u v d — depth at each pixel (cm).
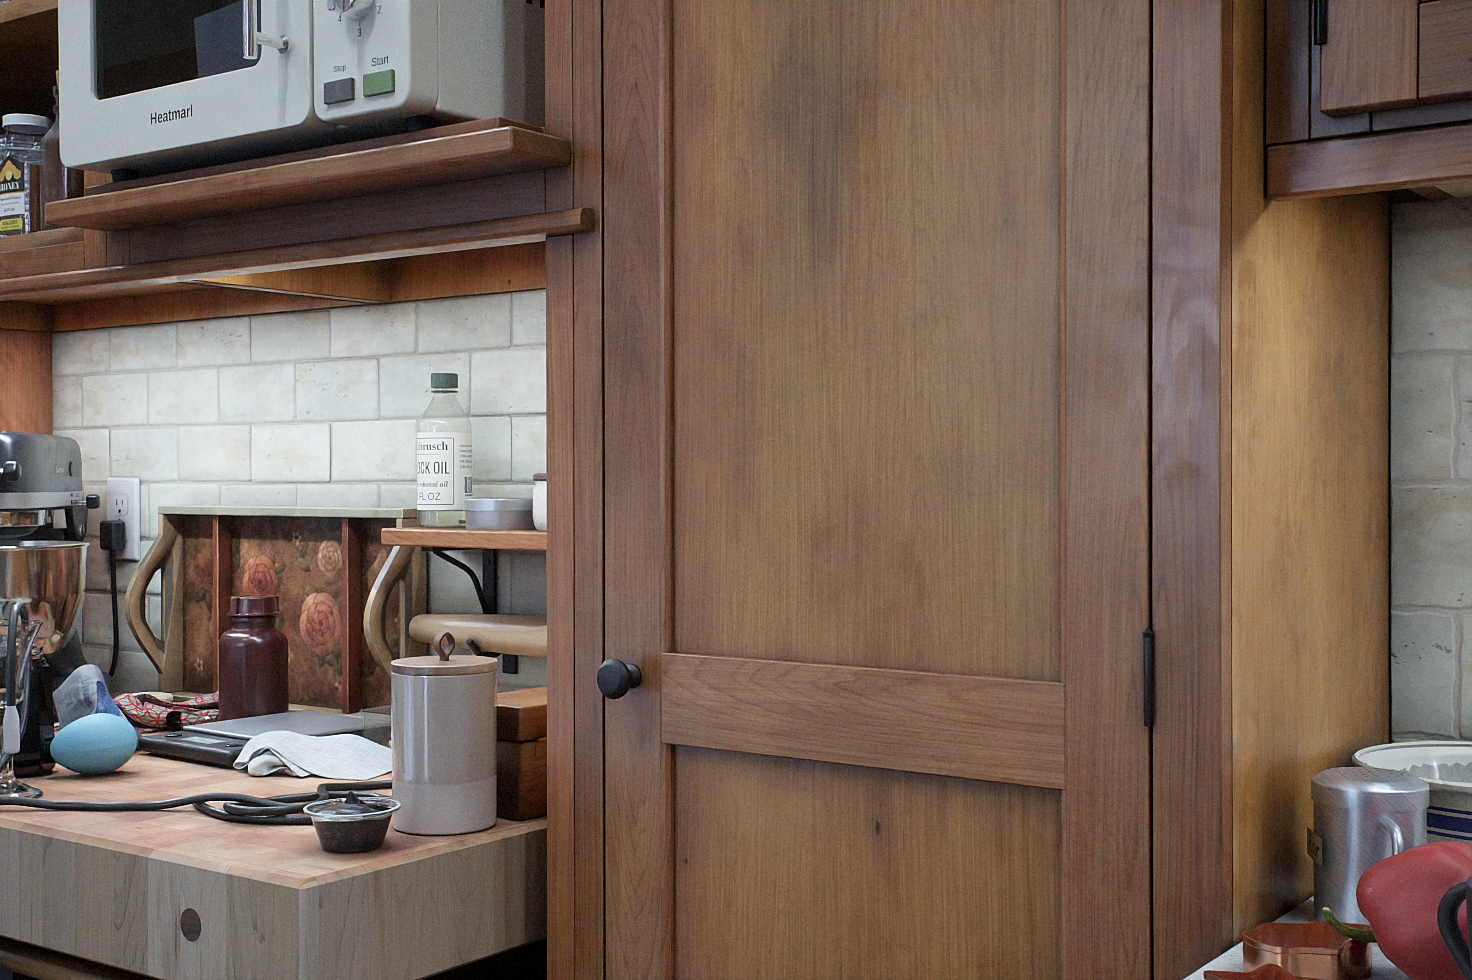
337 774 164.2
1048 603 111.5
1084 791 109.2
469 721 137.6
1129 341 107.2
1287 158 108.7
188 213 159.1
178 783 161.2
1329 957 95.3
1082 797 109.3
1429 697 132.3
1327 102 105.3
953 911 115.8
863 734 119.1
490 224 137.9
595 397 133.5
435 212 143.9
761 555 125.1
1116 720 107.9
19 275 180.8
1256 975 91.0
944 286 115.9
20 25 187.2
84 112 160.2
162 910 131.3
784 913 124.1
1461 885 86.9
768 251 124.6
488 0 142.4
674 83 129.7
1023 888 112.7
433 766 136.8
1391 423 133.8
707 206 127.9
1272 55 109.3
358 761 167.5
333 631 204.9
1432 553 132.1
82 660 226.4
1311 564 118.2
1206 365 104.3
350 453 205.1
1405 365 133.2
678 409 129.6
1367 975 97.7
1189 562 105.0
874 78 119.1
